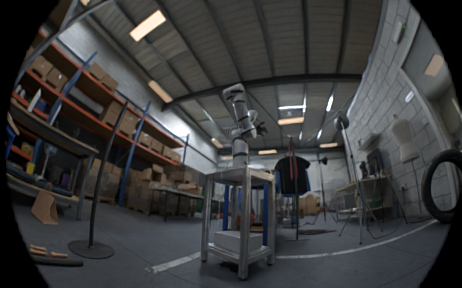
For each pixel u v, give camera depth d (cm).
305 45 367.0
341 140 899.3
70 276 18.3
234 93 116.8
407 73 86.4
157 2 242.3
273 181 107.1
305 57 410.8
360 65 357.8
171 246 110.4
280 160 261.1
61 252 27.1
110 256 53.2
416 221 65.3
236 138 119.8
